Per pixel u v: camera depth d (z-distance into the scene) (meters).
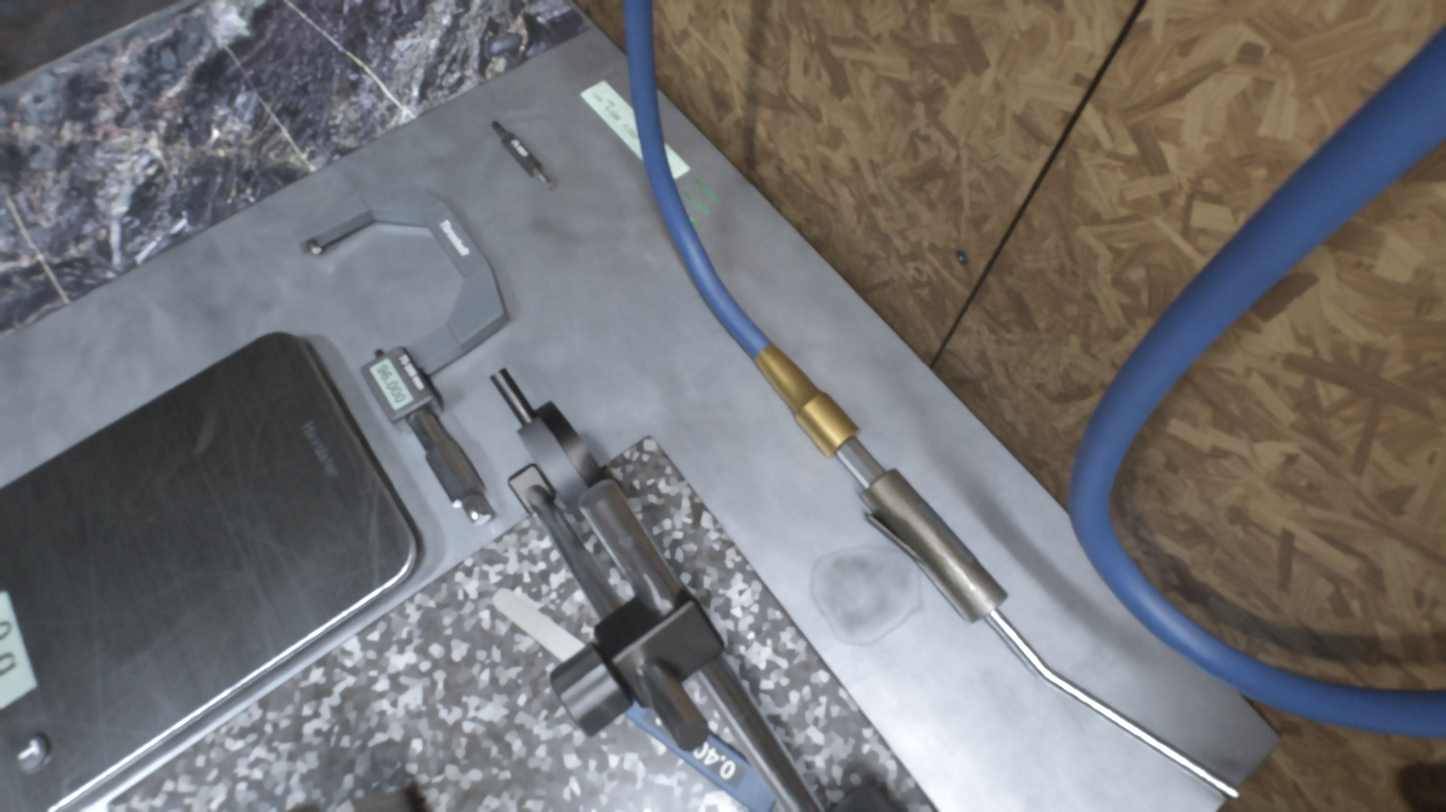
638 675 0.208
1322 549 0.306
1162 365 0.216
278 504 0.428
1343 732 0.354
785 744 0.337
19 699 0.386
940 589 0.413
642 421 0.467
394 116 0.571
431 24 0.611
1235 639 0.384
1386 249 0.224
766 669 0.350
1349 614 0.313
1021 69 0.299
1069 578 0.423
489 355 0.487
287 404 0.453
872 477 0.430
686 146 0.555
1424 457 0.249
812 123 0.444
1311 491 0.295
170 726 0.380
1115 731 0.391
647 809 0.327
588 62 0.592
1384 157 0.141
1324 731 0.365
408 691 0.348
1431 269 0.216
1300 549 0.316
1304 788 0.404
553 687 0.210
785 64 0.433
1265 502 0.318
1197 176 0.262
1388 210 0.217
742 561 0.371
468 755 0.337
